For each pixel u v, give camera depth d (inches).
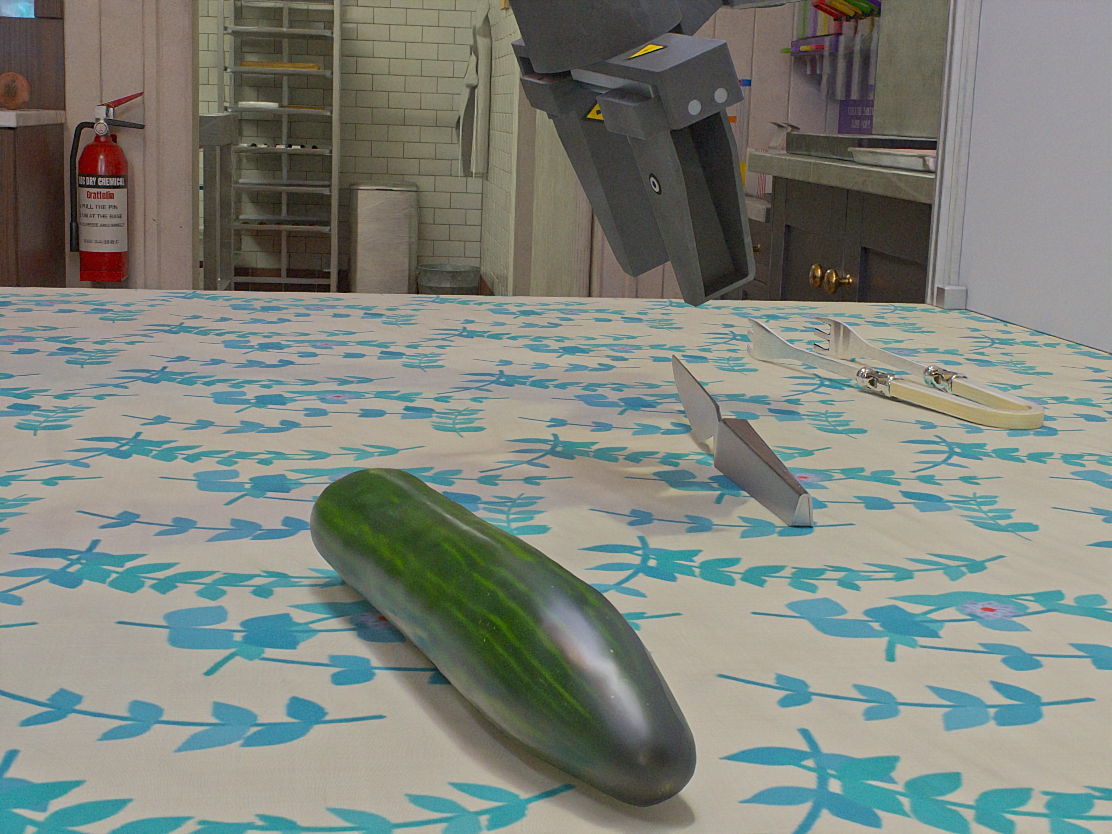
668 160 22.32
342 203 316.97
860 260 84.13
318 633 17.98
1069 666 17.83
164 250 150.42
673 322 45.86
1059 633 18.98
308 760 14.51
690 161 23.63
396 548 17.09
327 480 25.22
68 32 146.60
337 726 15.33
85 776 13.99
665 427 30.50
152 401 31.15
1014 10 48.44
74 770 14.11
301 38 303.52
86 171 144.48
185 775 14.09
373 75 313.21
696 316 47.42
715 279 24.26
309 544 21.56
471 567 15.64
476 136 302.96
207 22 308.01
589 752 13.41
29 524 22.02
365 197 302.10
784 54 154.18
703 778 14.45
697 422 28.98
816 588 20.42
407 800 13.76
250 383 33.52
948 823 13.71
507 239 263.59
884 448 29.32
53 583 19.43
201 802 13.57
